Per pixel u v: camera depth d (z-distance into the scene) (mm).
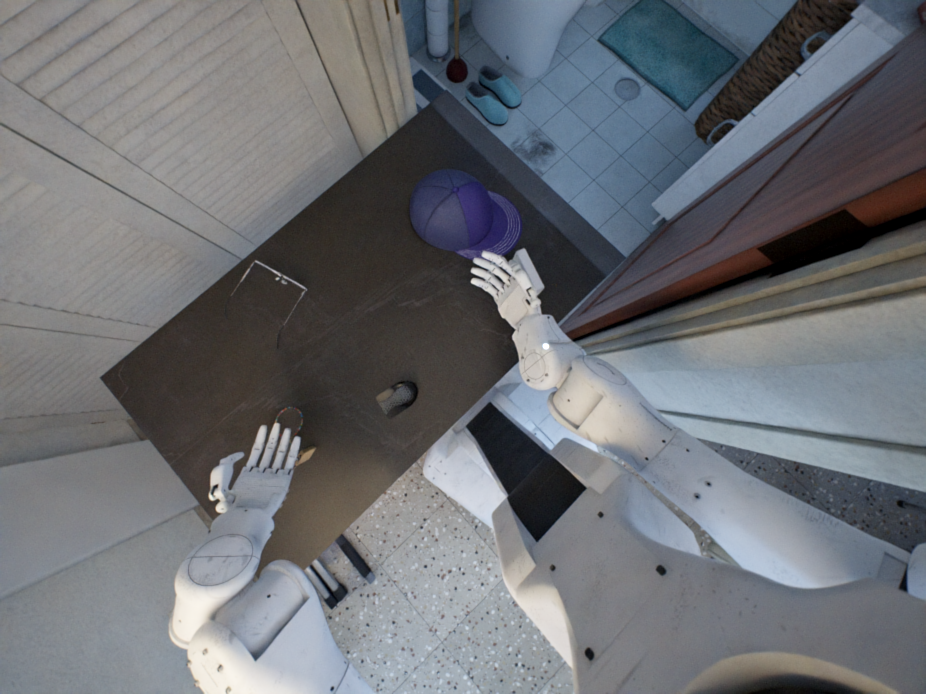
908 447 319
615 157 1517
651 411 380
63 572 844
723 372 454
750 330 353
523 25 1348
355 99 802
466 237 651
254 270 695
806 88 816
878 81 549
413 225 689
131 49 559
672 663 159
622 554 246
